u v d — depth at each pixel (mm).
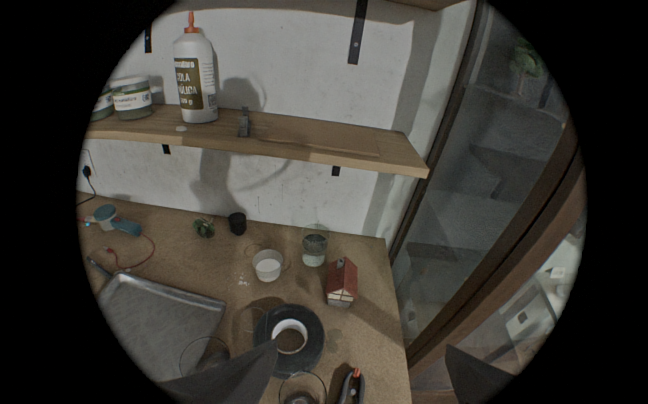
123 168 650
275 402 348
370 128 522
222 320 457
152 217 677
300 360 381
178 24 418
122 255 539
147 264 535
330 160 366
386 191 644
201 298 466
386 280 604
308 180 638
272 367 99
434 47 429
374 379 400
